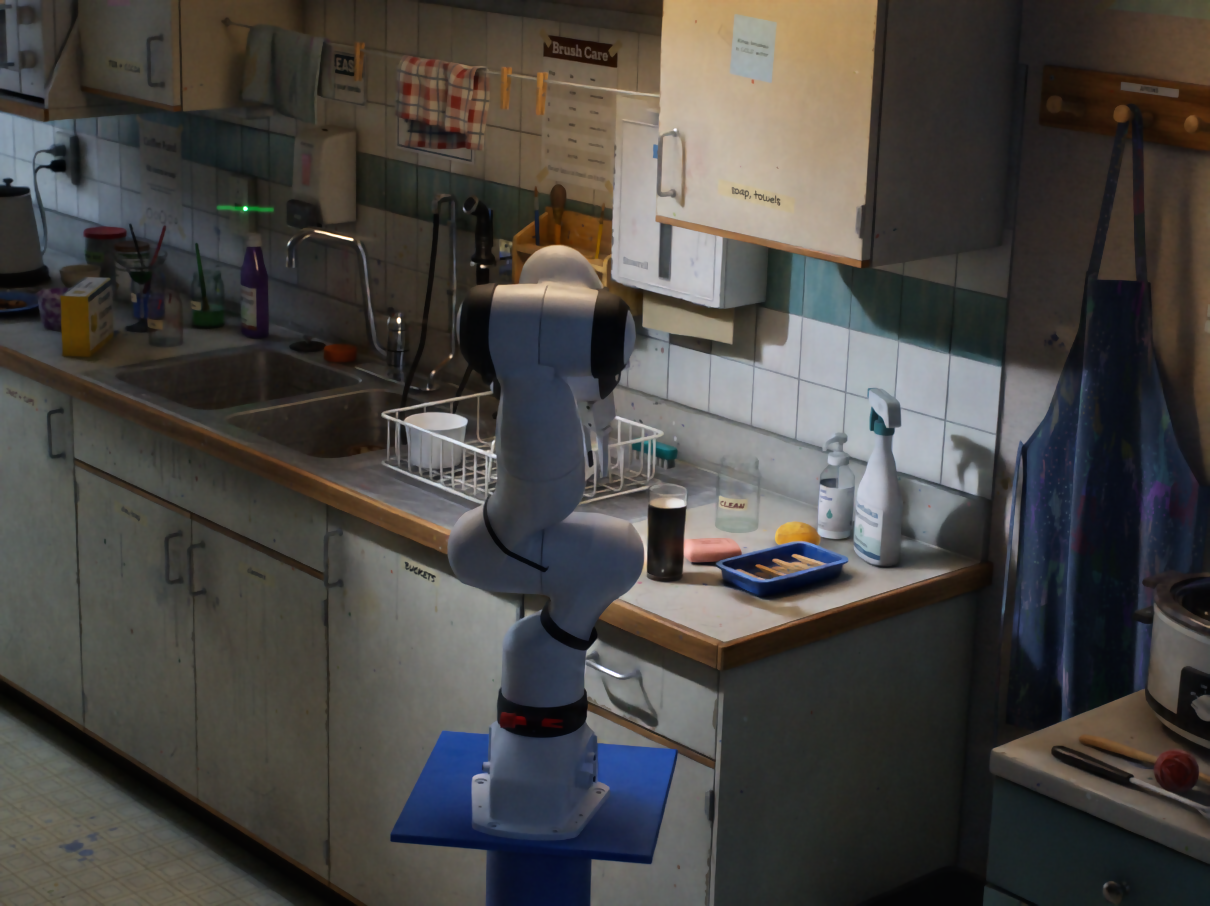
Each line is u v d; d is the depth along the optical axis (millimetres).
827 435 3868
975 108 3402
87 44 4899
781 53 3362
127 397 4463
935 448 3689
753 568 3553
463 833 2896
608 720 3513
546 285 2751
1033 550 3515
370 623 3969
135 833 4659
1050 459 3461
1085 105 3345
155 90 4718
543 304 2720
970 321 3591
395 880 4044
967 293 3586
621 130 3960
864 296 3752
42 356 4756
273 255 5073
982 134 3427
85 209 5684
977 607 3687
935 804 3722
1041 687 3566
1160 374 3289
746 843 3414
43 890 4409
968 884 3608
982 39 3377
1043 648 3548
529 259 2825
